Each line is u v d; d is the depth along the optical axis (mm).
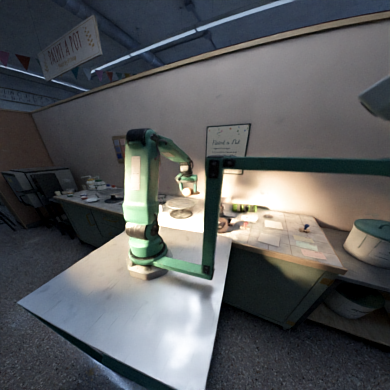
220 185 275
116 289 453
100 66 2510
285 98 818
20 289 1260
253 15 1781
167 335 335
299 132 864
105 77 3427
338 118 761
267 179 1070
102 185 1668
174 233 773
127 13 1742
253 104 897
